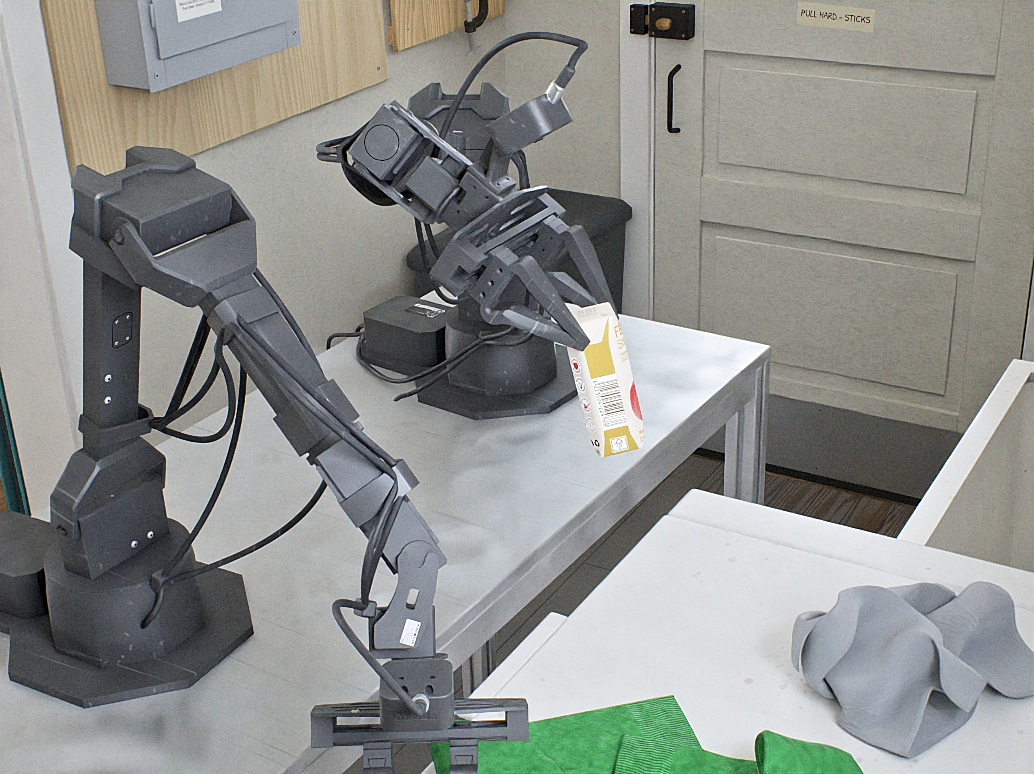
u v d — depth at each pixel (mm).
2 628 1262
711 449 3426
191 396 2590
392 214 3026
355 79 2797
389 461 971
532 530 1390
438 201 1049
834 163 2993
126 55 2204
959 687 1104
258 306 1010
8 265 2267
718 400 1657
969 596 1211
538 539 1375
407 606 1017
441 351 1720
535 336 1630
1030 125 2752
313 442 994
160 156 1049
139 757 1107
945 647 1186
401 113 1047
